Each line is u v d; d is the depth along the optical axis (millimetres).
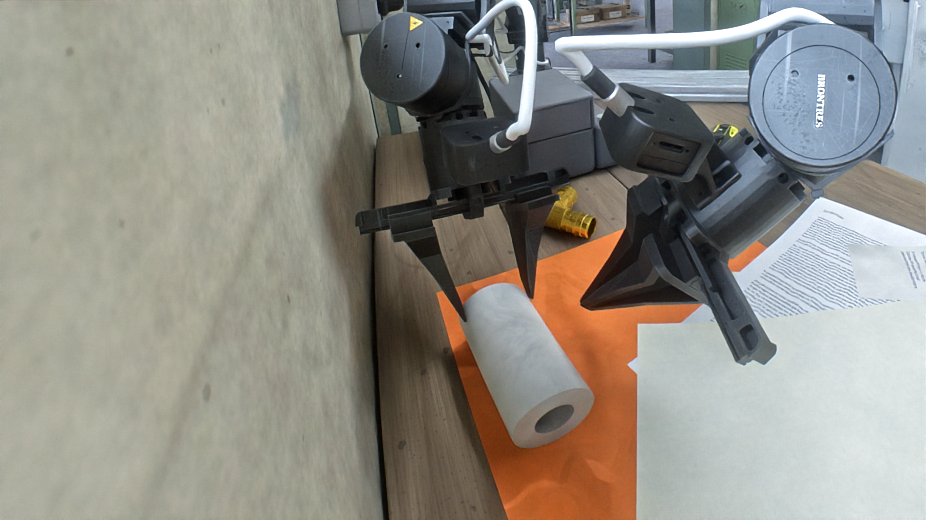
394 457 171
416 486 155
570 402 187
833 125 143
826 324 242
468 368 241
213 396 73
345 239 288
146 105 86
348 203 334
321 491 101
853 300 260
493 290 263
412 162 555
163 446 50
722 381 216
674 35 172
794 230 361
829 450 153
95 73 67
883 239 318
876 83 140
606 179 499
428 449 178
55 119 53
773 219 194
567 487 158
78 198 54
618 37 176
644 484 156
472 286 326
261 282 128
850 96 144
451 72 263
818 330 239
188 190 98
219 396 76
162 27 100
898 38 1369
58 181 50
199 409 66
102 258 56
